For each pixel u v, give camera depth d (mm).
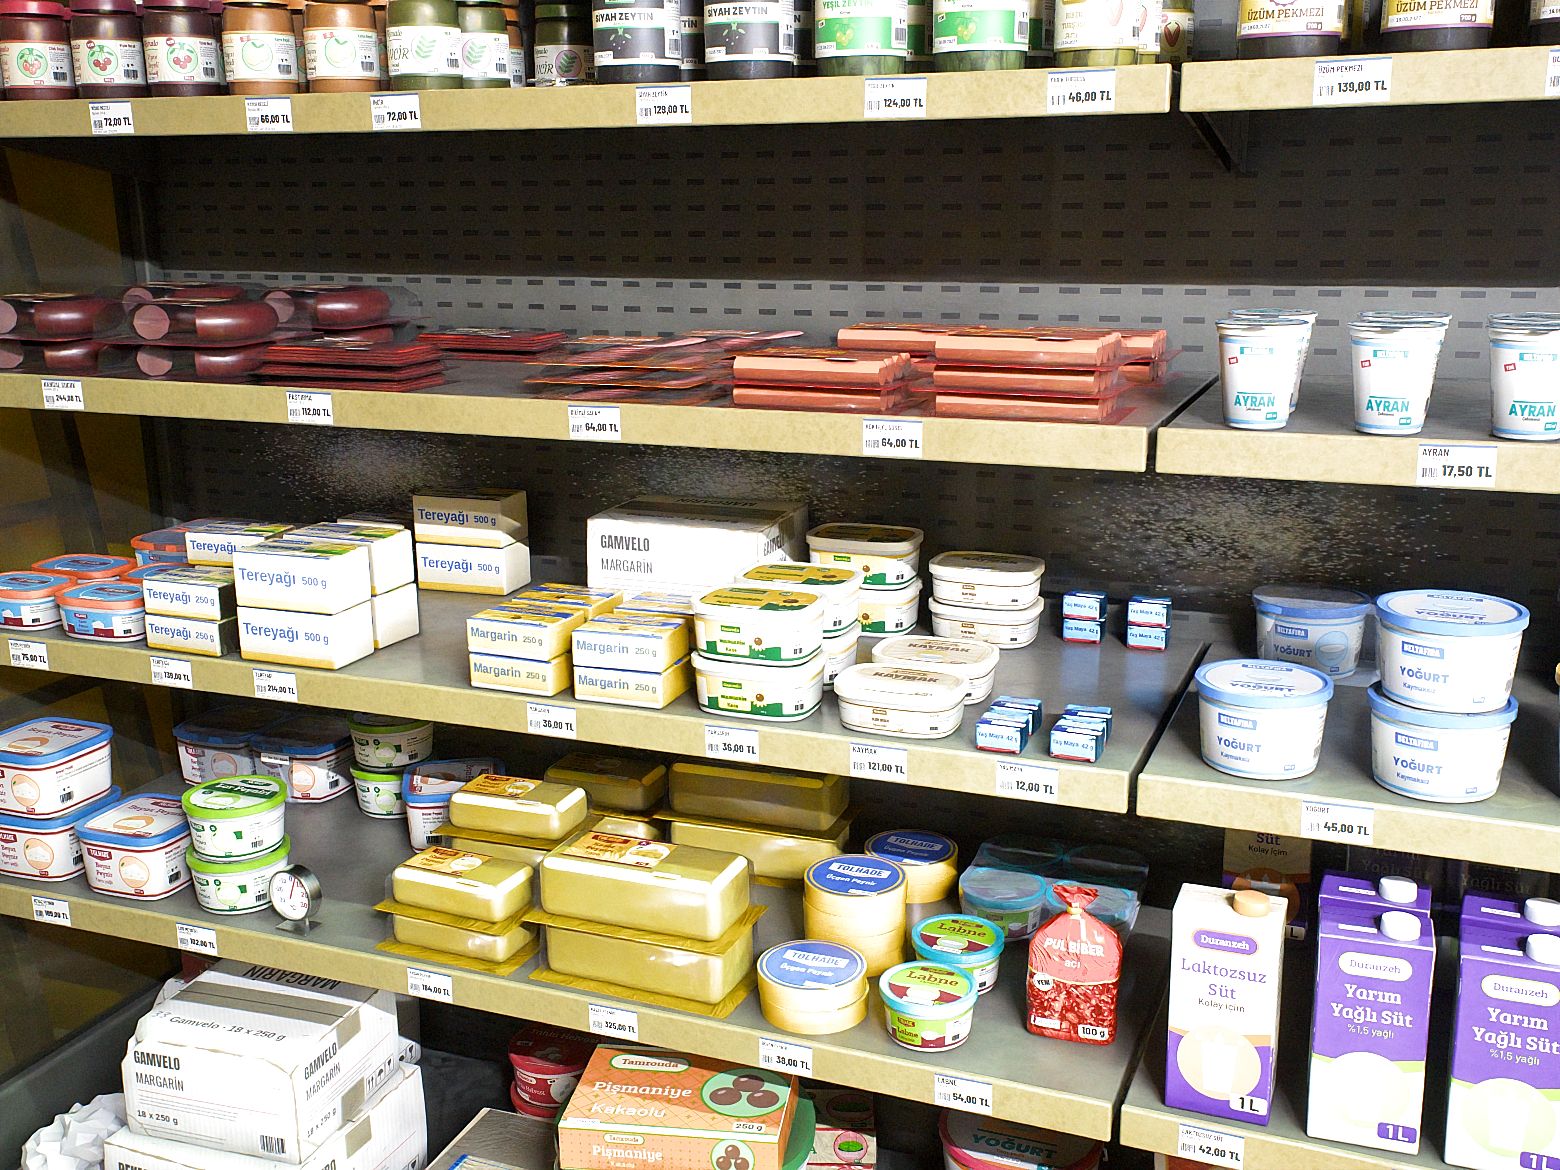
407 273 2122
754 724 1575
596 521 1888
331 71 1649
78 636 1899
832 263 1899
